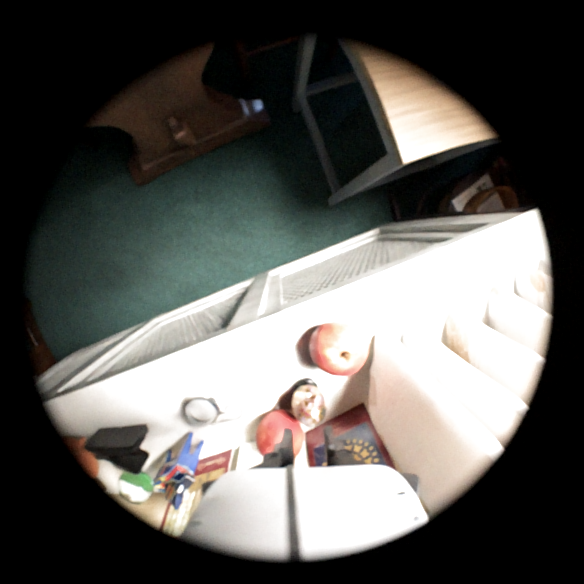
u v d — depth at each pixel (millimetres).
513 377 208
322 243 976
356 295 308
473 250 297
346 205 941
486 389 182
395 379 243
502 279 309
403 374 235
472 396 195
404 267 300
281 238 965
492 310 309
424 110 339
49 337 1041
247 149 875
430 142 353
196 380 332
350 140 877
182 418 348
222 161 883
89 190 882
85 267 963
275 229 955
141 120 530
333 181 792
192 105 568
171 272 985
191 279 995
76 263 957
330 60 791
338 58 789
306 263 870
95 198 893
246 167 892
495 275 307
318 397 285
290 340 321
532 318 236
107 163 860
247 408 346
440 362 245
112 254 955
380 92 332
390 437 216
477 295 314
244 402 343
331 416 355
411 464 179
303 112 733
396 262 378
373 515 73
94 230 926
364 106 844
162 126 600
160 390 335
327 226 959
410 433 194
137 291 1000
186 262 977
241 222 944
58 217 900
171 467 299
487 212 492
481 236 293
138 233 938
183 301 1018
